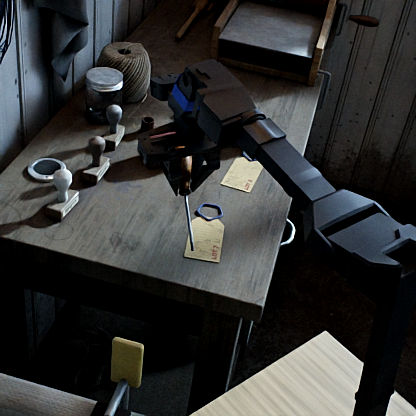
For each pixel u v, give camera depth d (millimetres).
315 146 2402
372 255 669
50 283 1171
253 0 1751
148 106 1404
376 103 2245
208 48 1674
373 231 714
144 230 1081
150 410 1538
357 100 2261
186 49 1653
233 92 820
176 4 1885
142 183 1183
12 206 1089
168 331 1735
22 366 1287
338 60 2196
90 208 1109
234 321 1028
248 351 1946
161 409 1544
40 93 1323
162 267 1017
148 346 1688
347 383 1097
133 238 1062
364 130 2318
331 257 697
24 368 1301
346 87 2239
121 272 1006
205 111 799
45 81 1333
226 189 1200
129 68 1348
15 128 1252
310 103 1504
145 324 1745
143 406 1545
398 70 2166
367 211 755
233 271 1029
